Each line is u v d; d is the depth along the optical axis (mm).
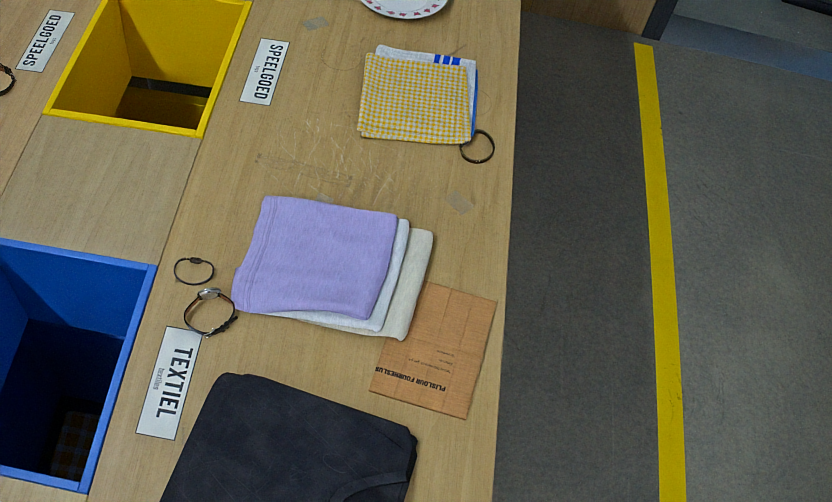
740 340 2167
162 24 1422
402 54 1335
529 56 2682
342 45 1344
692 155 2530
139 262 1065
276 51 1318
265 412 956
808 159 2599
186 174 1159
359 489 919
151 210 1117
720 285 2261
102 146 1168
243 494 898
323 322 1036
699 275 2271
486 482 964
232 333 1031
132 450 928
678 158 2514
